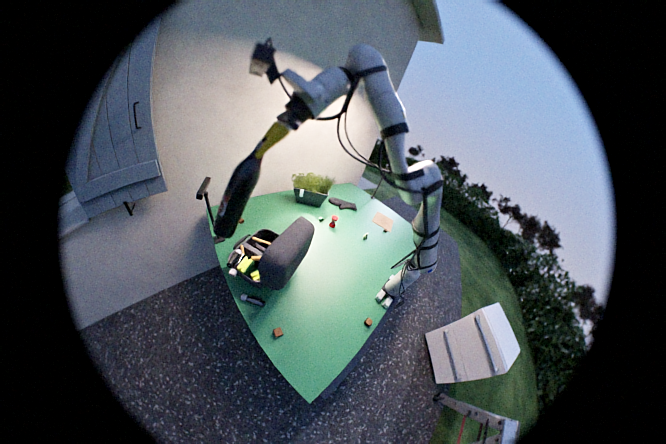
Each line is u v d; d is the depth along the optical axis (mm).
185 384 333
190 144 487
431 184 265
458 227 5451
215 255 1088
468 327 783
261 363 731
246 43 297
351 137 1446
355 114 1230
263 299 524
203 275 1032
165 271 690
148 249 512
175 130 373
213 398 373
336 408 600
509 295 2584
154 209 474
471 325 765
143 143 234
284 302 549
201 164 610
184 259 820
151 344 359
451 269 2523
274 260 375
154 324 478
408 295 1693
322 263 781
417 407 616
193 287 903
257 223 838
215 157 658
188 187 616
